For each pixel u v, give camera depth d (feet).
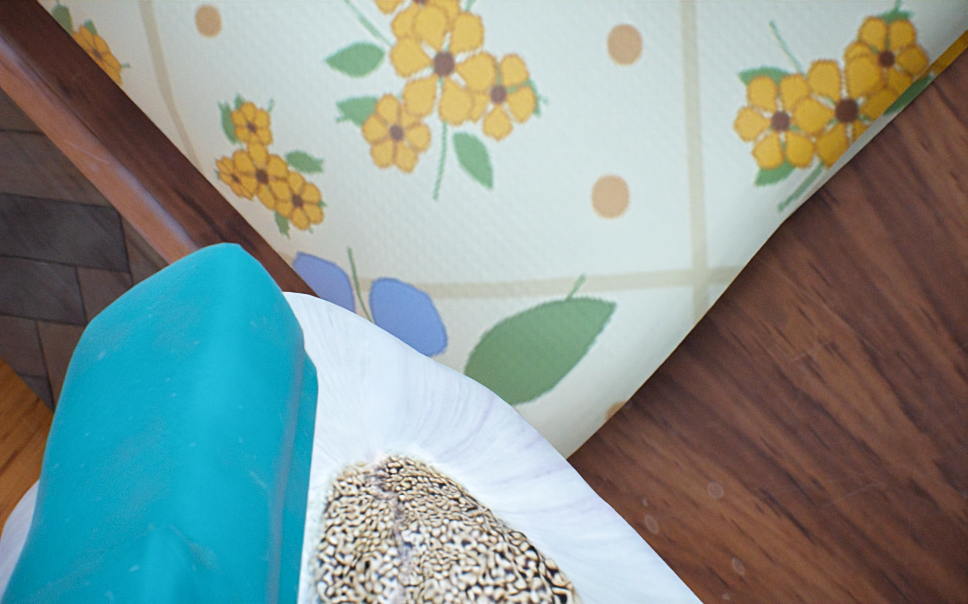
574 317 1.135
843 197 1.117
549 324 1.141
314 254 1.194
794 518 1.244
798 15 1.056
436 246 1.141
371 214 1.147
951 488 1.188
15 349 4.990
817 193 1.122
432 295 1.162
